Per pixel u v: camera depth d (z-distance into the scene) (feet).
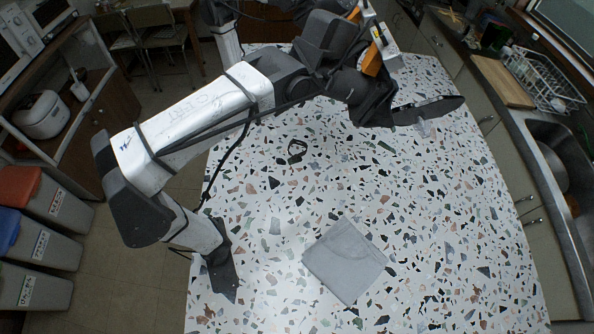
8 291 2.191
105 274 3.863
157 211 0.779
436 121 2.894
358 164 2.484
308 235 2.068
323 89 0.996
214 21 1.779
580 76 2.443
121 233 0.706
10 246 2.355
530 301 1.649
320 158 2.508
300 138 2.641
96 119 4.181
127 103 5.359
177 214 1.022
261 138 2.623
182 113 0.752
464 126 2.883
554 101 2.768
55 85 4.264
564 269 1.751
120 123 5.138
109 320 3.400
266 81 0.832
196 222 1.250
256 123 0.974
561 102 2.675
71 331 3.144
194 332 1.576
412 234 2.081
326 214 2.179
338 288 1.785
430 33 4.697
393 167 2.479
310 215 2.170
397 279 1.858
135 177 0.659
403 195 2.301
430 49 4.781
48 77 3.950
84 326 3.249
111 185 0.597
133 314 3.534
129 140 0.695
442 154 2.602
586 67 2.573
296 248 2.002
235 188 2.289
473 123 2.929
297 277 1.868
